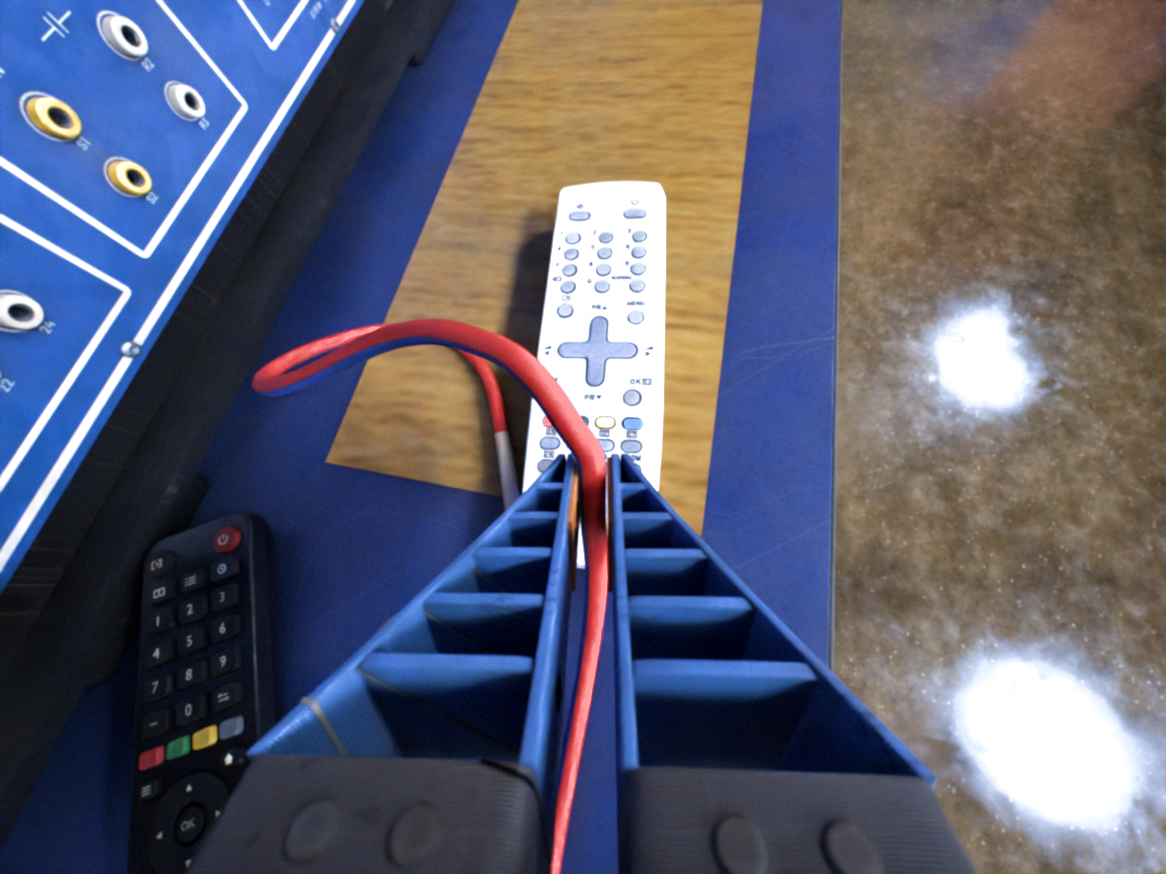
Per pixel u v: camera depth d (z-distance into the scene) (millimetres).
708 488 179
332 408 216
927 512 846
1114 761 684
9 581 160
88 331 169
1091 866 647
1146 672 718
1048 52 1228
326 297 243
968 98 1205
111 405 179
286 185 244
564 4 315
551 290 197
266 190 232
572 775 143
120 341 179
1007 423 886
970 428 891
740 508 175
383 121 293
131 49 165
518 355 95
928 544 826
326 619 180
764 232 221
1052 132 1128
